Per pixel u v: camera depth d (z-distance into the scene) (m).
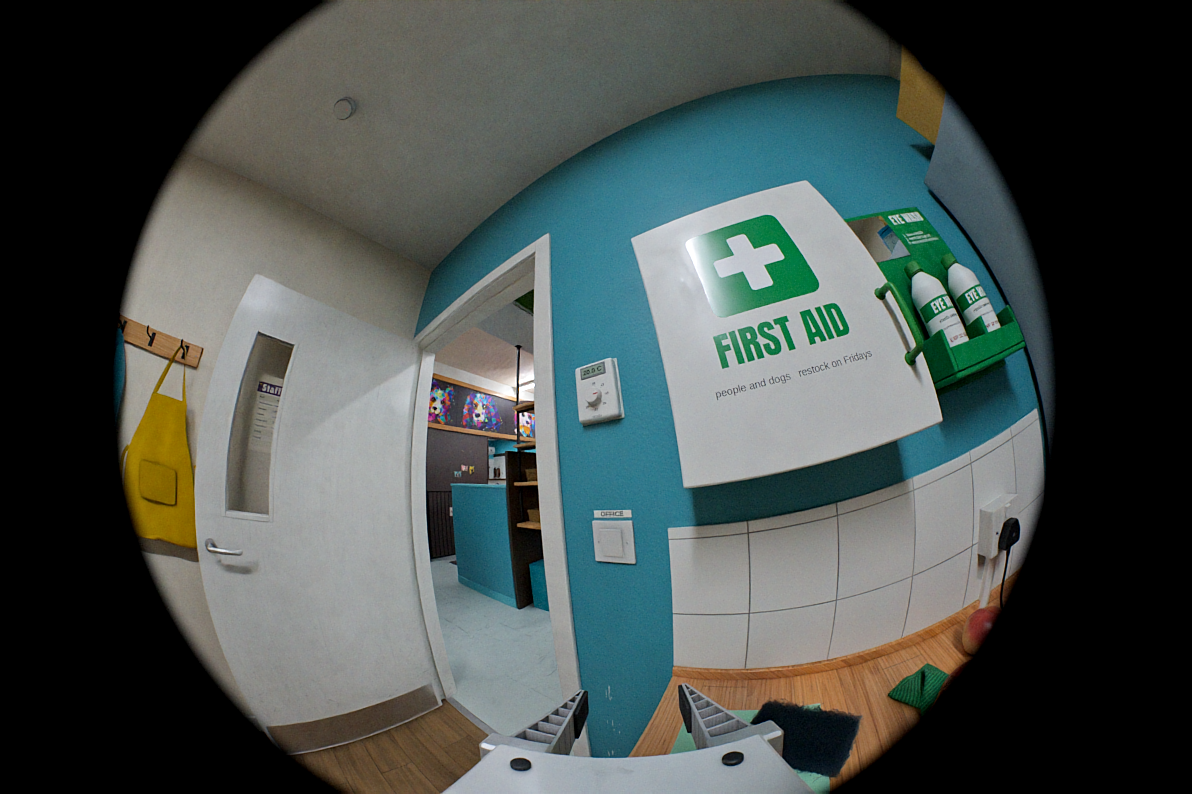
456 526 2.582
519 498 2.269
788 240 0.256
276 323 0.554
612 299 0.582
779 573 0.270
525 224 0.920
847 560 0.213
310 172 0.545
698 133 0.557
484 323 2.294
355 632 0.503
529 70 0.497
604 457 0.501
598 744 0.272
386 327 1.178
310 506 0.580
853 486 0.249
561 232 0.765
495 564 2.133
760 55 0.314
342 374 0.826
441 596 1.940
